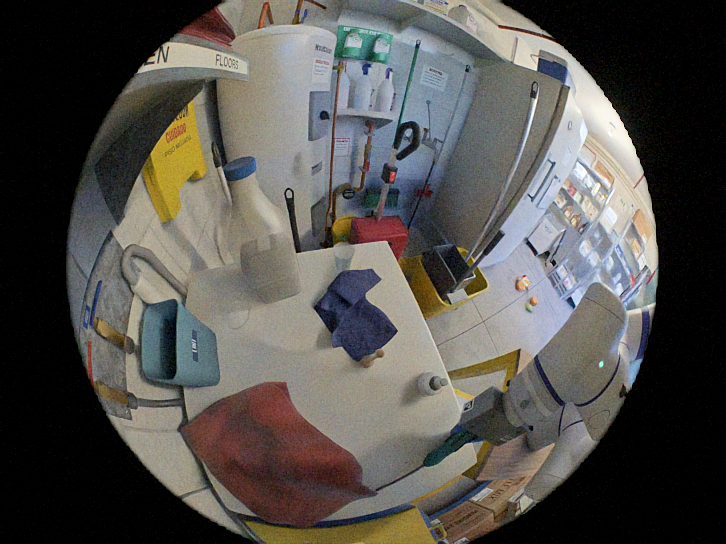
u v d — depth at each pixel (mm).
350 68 596
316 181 755
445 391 264
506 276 1668
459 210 1329
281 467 132
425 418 232
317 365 275
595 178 800
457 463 163
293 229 574
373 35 412
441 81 705
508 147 734
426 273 1015
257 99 339
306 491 113
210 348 221
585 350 69
